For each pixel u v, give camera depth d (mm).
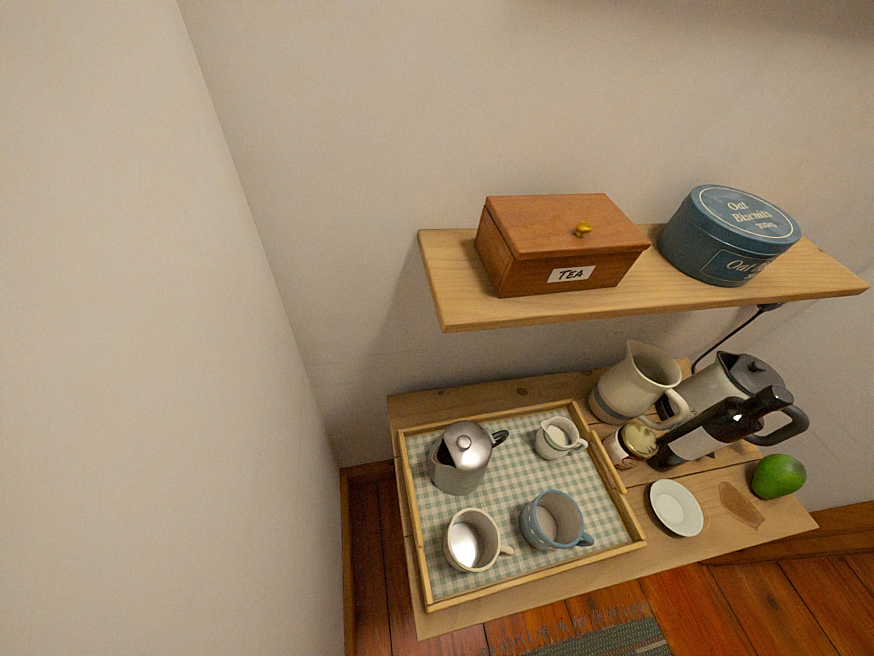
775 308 773
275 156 339
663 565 597
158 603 168
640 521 637
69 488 125
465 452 555
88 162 148
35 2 130
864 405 797
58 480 121
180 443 199
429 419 711
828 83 399
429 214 428
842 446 840
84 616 127
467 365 756
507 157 389
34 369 115
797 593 1215
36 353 117
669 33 325
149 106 198
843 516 833
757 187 507
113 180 162
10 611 103
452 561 507
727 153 447
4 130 113
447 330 356
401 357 675
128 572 150
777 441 667
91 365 139
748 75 372
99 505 138
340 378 691
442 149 367
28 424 112
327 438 884
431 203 416
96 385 141
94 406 139
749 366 656
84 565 129
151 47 207
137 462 161
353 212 404
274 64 284
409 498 599
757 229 395
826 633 1153
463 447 542
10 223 112
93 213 148
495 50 307
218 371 258
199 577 208
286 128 322
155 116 204
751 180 493
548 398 777
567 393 791
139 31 196
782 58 366
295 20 266
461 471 548
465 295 374
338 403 774
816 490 896
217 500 239
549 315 373
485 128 359
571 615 1097
